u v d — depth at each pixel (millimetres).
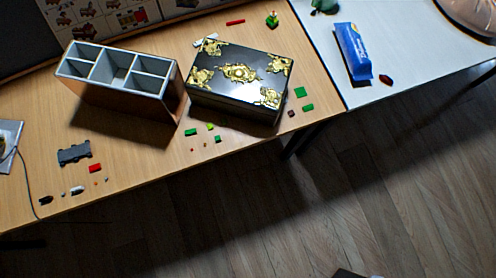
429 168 1475
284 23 838
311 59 800
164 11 791
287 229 1353
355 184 1435
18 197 646
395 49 825
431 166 1479
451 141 1532
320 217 1376
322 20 848
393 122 1555
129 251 1293
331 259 1314
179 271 1275
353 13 863
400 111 1579
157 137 710
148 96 557
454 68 815
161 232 1328
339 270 1270
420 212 1397
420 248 1338
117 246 1298
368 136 1522
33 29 685
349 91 771
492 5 776
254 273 1284
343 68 794
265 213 1374
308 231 1353
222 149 705
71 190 640
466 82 1669
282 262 1304
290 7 880
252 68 656
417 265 1311
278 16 846
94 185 665
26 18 659
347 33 760
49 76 757
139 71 617
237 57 665
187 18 820
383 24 855
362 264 1310
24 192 651
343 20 852
